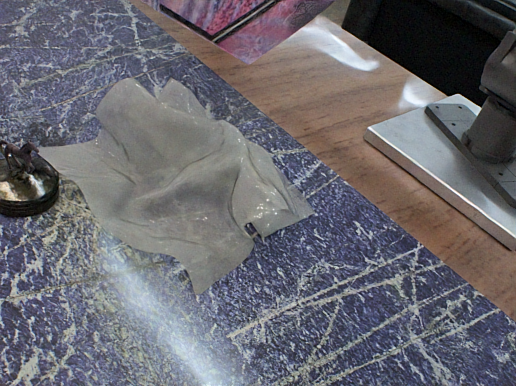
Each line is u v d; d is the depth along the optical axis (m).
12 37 0.668
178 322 0.412
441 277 0.514
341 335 0.437
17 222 0.450
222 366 0.392
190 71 0.702
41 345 0.373
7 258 0.421
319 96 0.731
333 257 0.502
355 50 0.873
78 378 0.362
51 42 0.680
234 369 0.393
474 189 0.610
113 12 0.781
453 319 0.477
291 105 0.696
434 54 2.499
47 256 0.431
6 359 0.361
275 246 0.496
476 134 0.645
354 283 0.483
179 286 0.438
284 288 0.461
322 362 0.414
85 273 0.427
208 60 0.738
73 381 0.359
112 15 0.773
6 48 0.646
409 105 0.770
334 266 0.494
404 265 0.515
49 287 0.410
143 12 0.805
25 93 0.587
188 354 0.393
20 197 0.444
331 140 0.655
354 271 0.495
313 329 0.435
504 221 0.576
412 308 0.476
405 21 2.554
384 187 0.606
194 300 0.431
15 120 0.549
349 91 0.761
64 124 0.562
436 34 2.455
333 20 3.273
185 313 0.419
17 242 0.435
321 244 0.512
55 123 0.560
